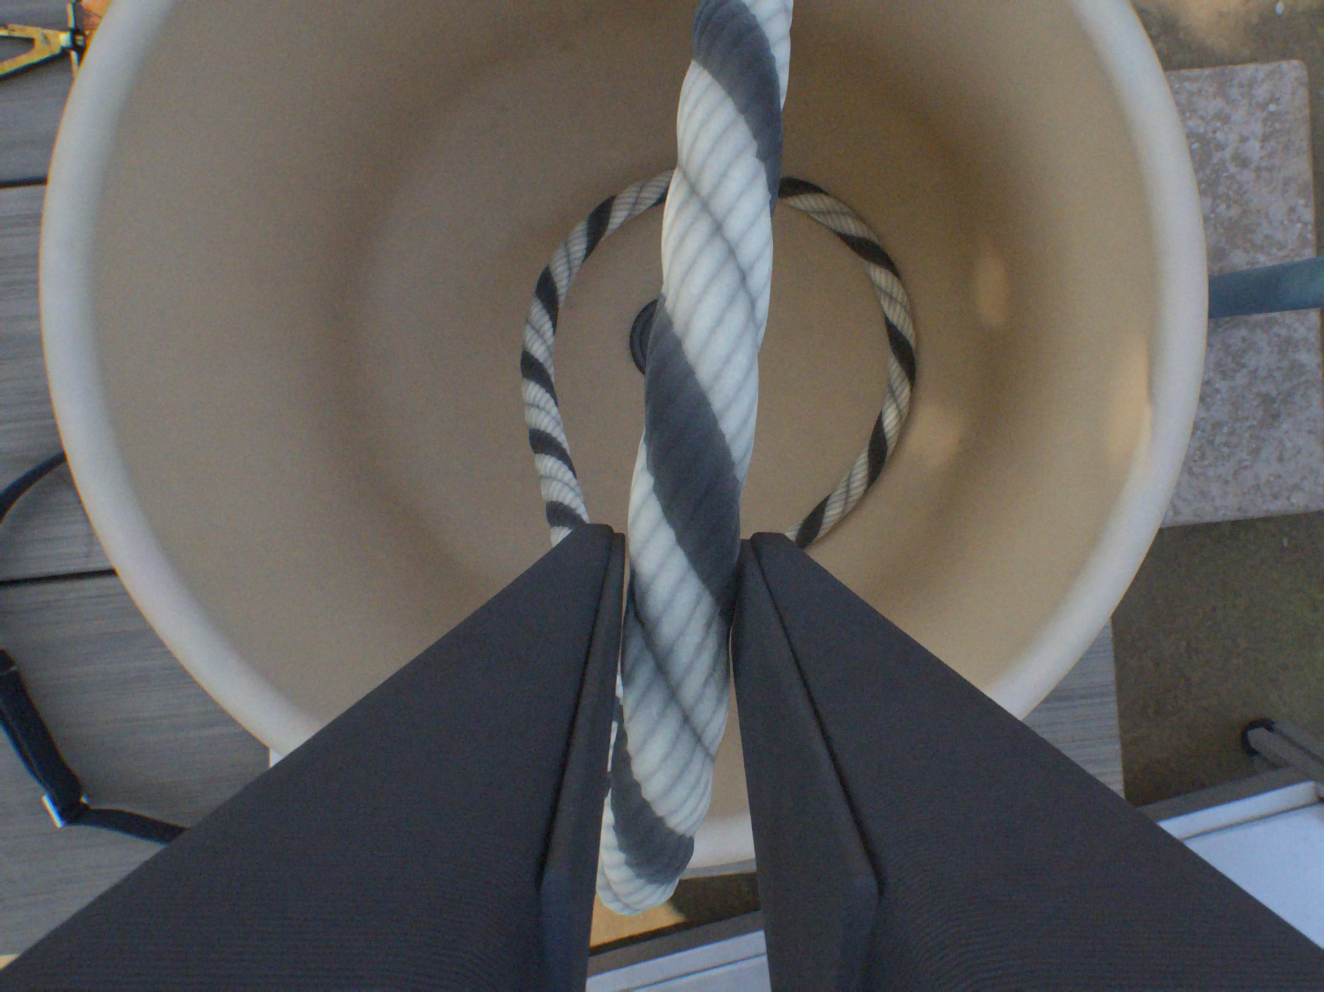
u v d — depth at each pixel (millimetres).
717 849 212
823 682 65
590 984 897
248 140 258
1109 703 467
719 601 98
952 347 417
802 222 417
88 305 201
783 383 422
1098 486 227
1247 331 908
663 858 110
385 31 291
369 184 369
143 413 218
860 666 67
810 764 56
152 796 457
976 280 404
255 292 289
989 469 353
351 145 331
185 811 458
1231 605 1032
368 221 384
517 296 415
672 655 97
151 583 204
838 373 422
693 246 96
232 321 274
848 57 378
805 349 421
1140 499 208
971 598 276
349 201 356
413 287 410
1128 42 200
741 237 97
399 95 340
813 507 427
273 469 284
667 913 1041
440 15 309
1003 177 321
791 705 64
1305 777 911
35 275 436
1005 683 212
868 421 424
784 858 62
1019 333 349
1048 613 215
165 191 226
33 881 458
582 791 50
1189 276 205
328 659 241
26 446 442
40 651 450
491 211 412
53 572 447
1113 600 211
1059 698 466
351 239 373
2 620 448
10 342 438
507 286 415
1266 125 893
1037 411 308
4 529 445
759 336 99
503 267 414
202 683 208
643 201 394
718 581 97
